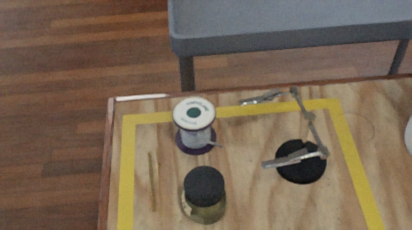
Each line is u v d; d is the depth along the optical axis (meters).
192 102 0.626
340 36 0.725
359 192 0.589
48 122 1.726
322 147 0.522
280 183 0.603
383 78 0.716
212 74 1.849
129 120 0.684
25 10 2.183
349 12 0.776
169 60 1.913
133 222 0.577
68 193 1.524
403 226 0.557
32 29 2.088
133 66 1.900
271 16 0.779
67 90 1.829
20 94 1.827
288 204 0.583
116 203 0.596
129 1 2.190
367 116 0.669
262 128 0.663
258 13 0.785
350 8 0.783
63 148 1.645
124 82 1.843
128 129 0.673
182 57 0.751
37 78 1.881
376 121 0.662
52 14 2.153
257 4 0.802
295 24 0.762
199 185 0.538
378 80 0.715
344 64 1.851
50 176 1.570
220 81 1.822
